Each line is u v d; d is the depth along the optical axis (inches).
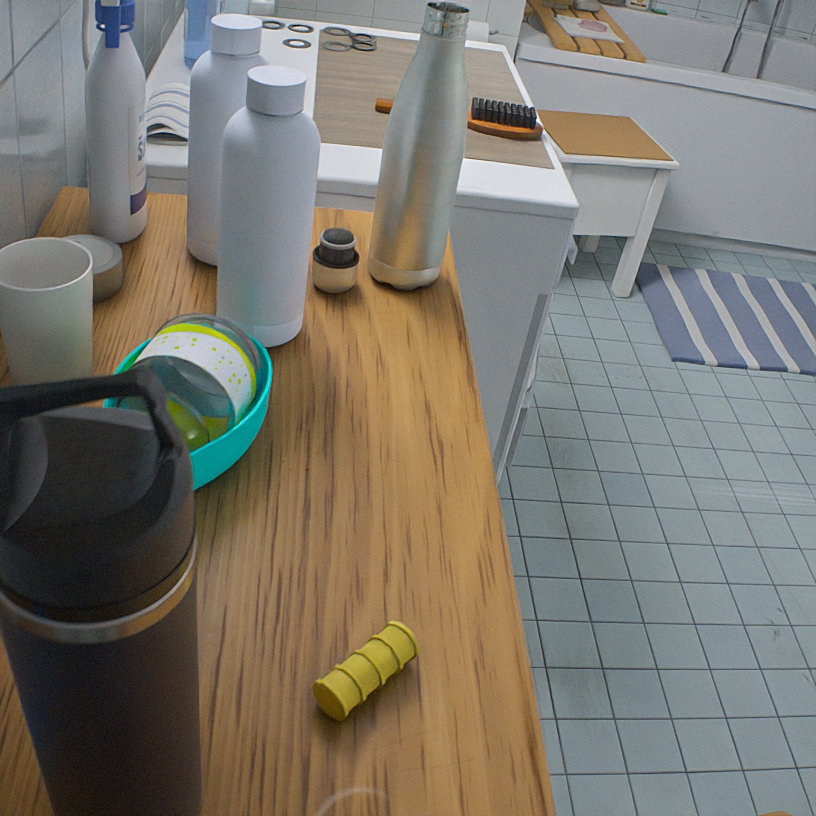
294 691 19.86
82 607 11.05
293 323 29.05
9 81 27.85
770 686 63.01
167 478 11.08
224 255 27.33
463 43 28.17
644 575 69.77
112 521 10.81
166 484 11.07
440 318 32.15
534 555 69.77
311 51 52.19
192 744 14.98
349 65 50.97
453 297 33.35
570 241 45.13
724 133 103.96
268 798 17.81
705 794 55.64
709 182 108.09
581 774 55.83
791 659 65.18
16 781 17.12
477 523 24.70
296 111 24.87
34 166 31.98
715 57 121.67
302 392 27.88
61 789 14.36
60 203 34.67
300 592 22.01
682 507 76.45
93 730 12.81
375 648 19.92
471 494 25.53
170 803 15.19
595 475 77.98
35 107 31.15
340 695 18.89
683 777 56.43
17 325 24.04
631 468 79.40
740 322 101.38
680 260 111.51
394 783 18.50
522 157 44.10
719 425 86.23
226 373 23.46
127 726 12.95
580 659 62.74
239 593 21.70
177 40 50.86
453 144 29.70
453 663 21.07
